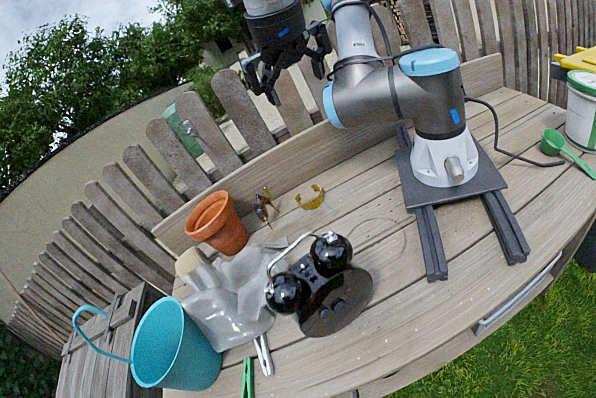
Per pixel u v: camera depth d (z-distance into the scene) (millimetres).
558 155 354
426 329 271
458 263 315
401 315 297
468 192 349
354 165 584
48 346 706
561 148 328
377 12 492
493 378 689
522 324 778
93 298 682
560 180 320
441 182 372
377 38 539
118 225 580
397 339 276
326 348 301
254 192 581
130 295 563
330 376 270
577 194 285
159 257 707
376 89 313
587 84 247
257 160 535
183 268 446
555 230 272
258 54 273
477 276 289
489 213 335
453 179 326
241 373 307
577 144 334
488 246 311
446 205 394
